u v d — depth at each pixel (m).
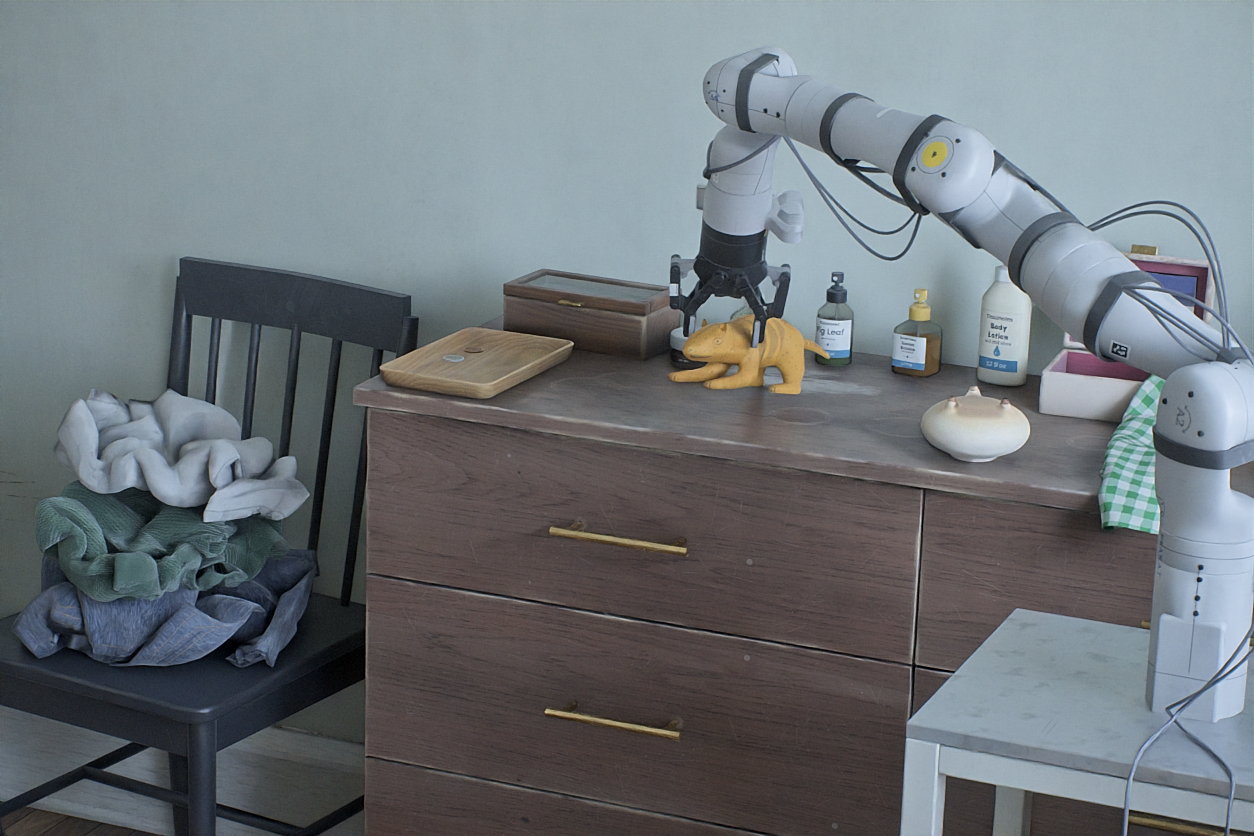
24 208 4.221
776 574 3.379
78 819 4.412
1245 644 2.784
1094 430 3.438
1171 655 2.777
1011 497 3.234
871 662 3.359
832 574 3.352
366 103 3.969
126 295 4.189
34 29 4.143
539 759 3.559
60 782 4.023
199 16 4.036
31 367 4.281
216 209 4.098
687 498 3.400
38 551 4.355
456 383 3.484
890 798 3.391
